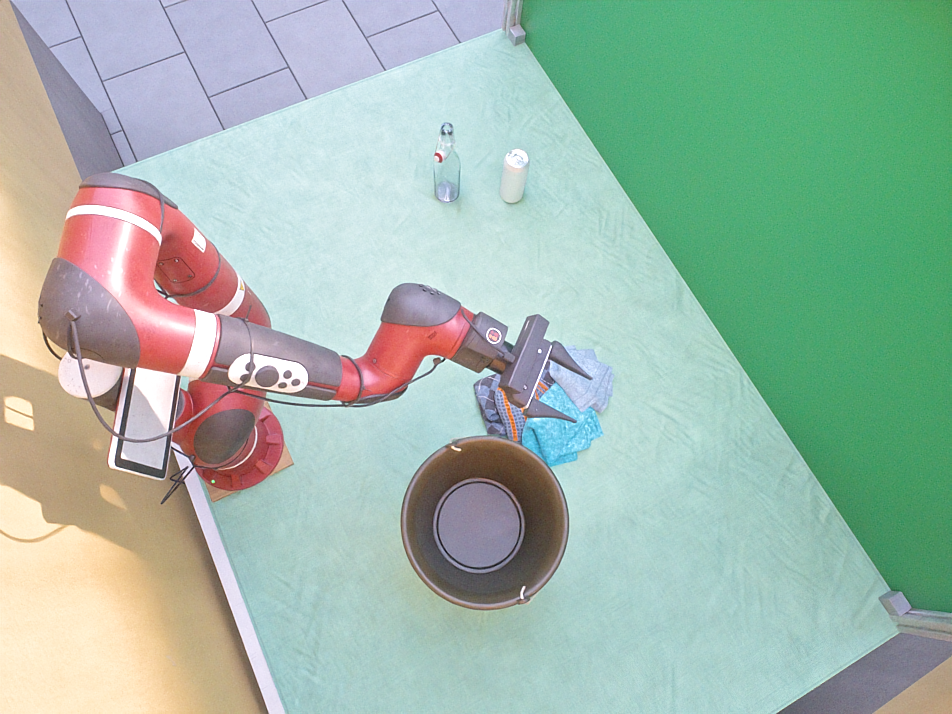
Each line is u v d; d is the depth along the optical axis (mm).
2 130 1447
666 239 1556
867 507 1295
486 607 1079
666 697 1258
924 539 1183
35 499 872
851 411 1214
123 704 838
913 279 961
